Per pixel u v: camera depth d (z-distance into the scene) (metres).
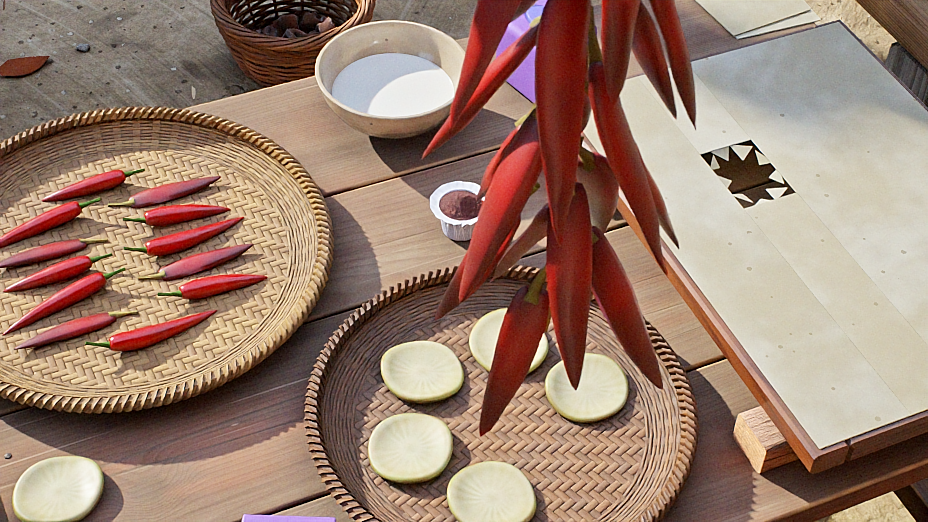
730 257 1.402
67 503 1.256
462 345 1.386
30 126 2.214
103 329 1.386
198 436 1.315
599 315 1.406
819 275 1.390
